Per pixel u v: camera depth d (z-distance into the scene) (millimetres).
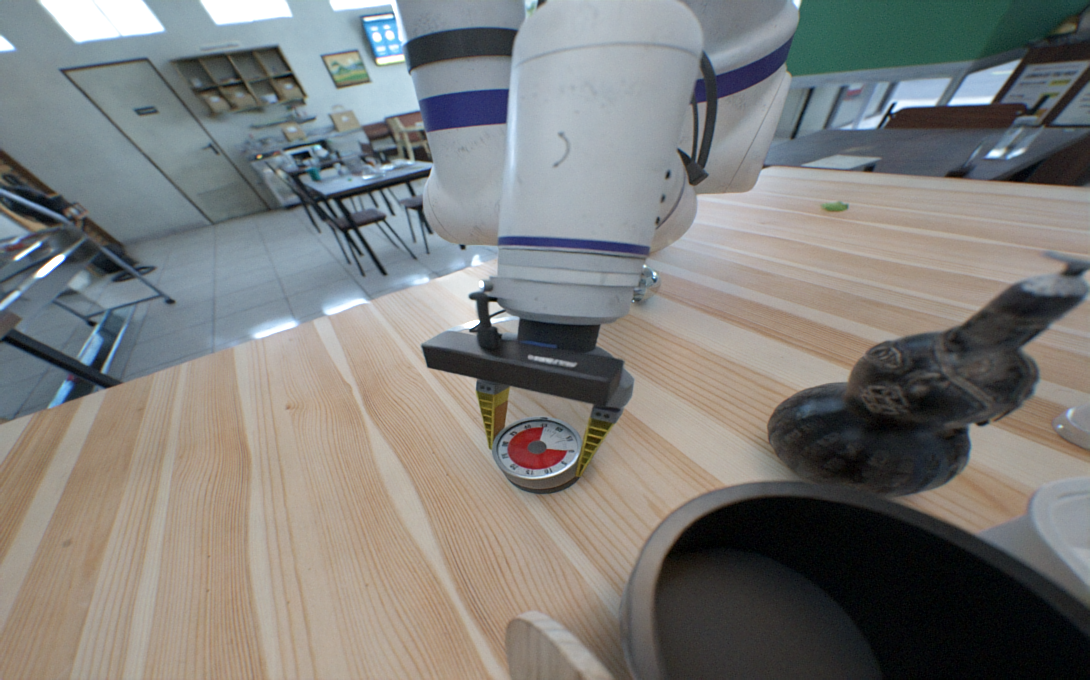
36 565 352
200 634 282
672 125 188
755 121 412
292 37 4458
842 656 212
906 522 148
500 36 262
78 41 3816
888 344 214
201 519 365
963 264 507
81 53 3837
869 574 191
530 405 420
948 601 157
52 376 2332
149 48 4018
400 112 5478
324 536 330
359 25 4657
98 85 4026
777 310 489
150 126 4407
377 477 373
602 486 328
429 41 261
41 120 4006
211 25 4110
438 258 2925
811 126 4032
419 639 257
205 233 4920
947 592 156
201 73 4313
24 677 276
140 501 395
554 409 409
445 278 731
